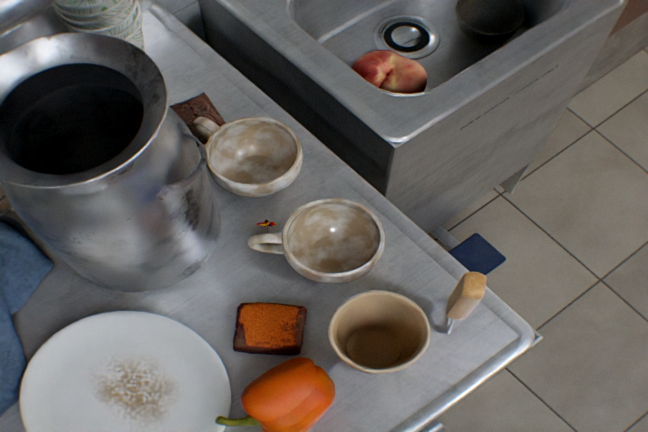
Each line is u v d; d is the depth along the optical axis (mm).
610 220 1820
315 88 984
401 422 787
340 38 1148
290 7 1013
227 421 749
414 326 752
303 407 728
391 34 1149
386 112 948
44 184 566
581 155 1887
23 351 806
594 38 1078
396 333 806
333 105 980
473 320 830
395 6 1173
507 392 1660
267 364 810
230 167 888
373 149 987
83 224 643
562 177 1863
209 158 836
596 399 1653
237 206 880
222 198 884
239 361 811
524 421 1635
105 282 801
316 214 845
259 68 1086
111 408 779
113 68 625
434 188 1218
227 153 887
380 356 807
